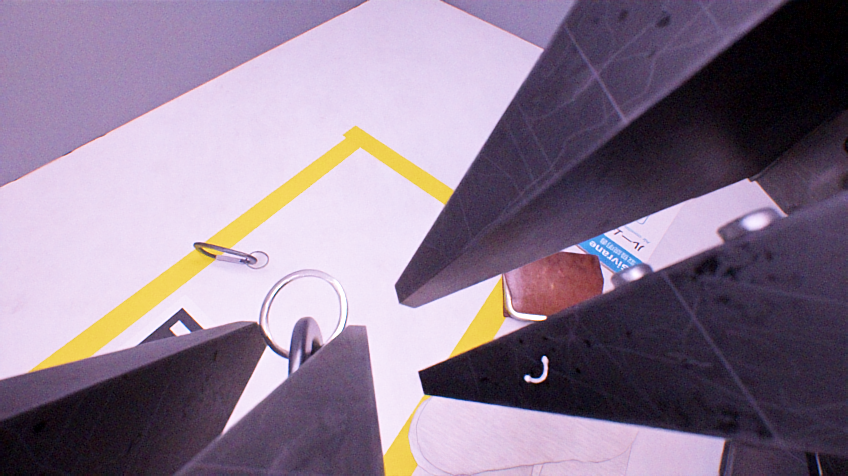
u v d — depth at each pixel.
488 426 0.324
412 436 0.316
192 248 0.397
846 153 0.057
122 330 0.344
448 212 0.065
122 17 0.419
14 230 0.390
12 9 0.346
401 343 0.361
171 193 0.434
